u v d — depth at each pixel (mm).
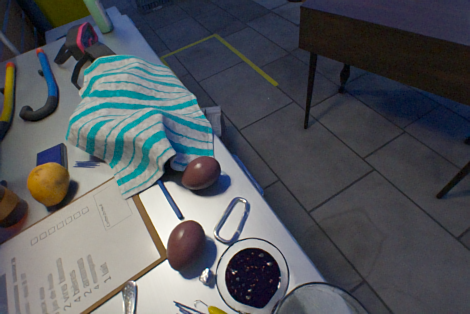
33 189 476
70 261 436
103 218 479
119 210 485
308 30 1178
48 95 738
